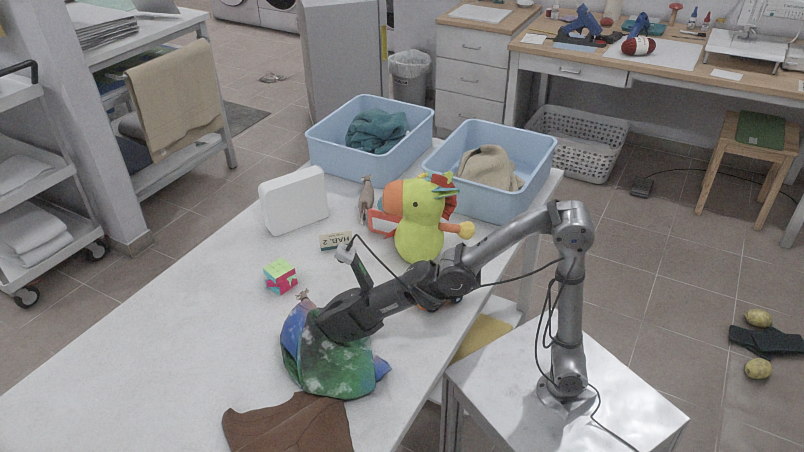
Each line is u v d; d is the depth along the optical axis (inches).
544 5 130.31
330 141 74.62
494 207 60.42
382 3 122.47
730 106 122.28
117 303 97.91
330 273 56.12
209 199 122.53
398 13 150.19
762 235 108.92
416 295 42.13
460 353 77.15
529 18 124.80
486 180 65.18
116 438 42.15
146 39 101.28
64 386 45.99
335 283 54.96
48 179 92.09
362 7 121.86
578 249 36.92
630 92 131.23
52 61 84.66
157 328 50.79
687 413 78.49
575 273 38.94
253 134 145.54
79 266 105.86
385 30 126.13
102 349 48.99
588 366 50.36
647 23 110.43
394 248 58.98
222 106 123.17
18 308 97.44
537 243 75.41
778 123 106.91
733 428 76.54
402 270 56.25
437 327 50.19
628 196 120.16
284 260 54.45
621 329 90.86
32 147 100.07
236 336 49.85
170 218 117.31
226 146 127.88
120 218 102.68
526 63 111.38
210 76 111.56
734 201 117.93
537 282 99.88
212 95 113.52
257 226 62.48
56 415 43.84
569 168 124.54
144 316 52.00
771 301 95.06
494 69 124.07
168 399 44.79
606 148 116.87
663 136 132.91
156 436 42.22
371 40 126.63
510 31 117.25
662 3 118.15
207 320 51.44
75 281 102.59
